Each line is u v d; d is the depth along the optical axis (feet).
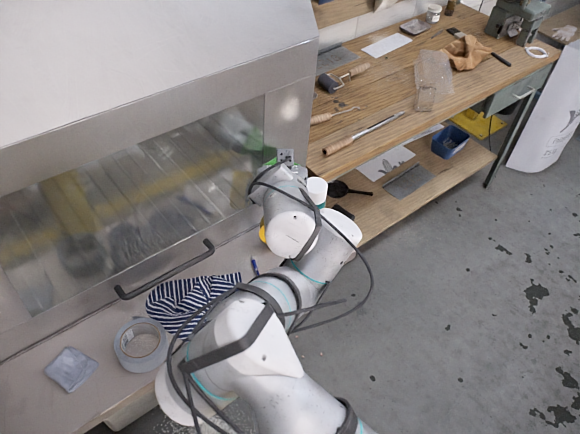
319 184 4.058
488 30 7.789
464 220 9.067
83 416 3.298
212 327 2.059
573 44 8.450
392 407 6.638
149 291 3.986
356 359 7.077
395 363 7.071
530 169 10.003
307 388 2.079
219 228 4.198
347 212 7.776
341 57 7.086
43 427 3.236
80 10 2.682
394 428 6.452
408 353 7.190
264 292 2.622
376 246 8.521
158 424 6.307
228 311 2.035
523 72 7.162
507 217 9.186
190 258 4.195
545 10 7.314
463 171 8.886
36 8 2.567
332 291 7.839
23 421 3.254
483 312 7.744
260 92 3.515
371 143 5.808
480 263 8.406
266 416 2.029
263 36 3.311
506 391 6.888
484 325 7.586
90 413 3.314
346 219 3.258
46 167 2.792
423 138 9.467
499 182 9.832
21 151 2.638
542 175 10.056
